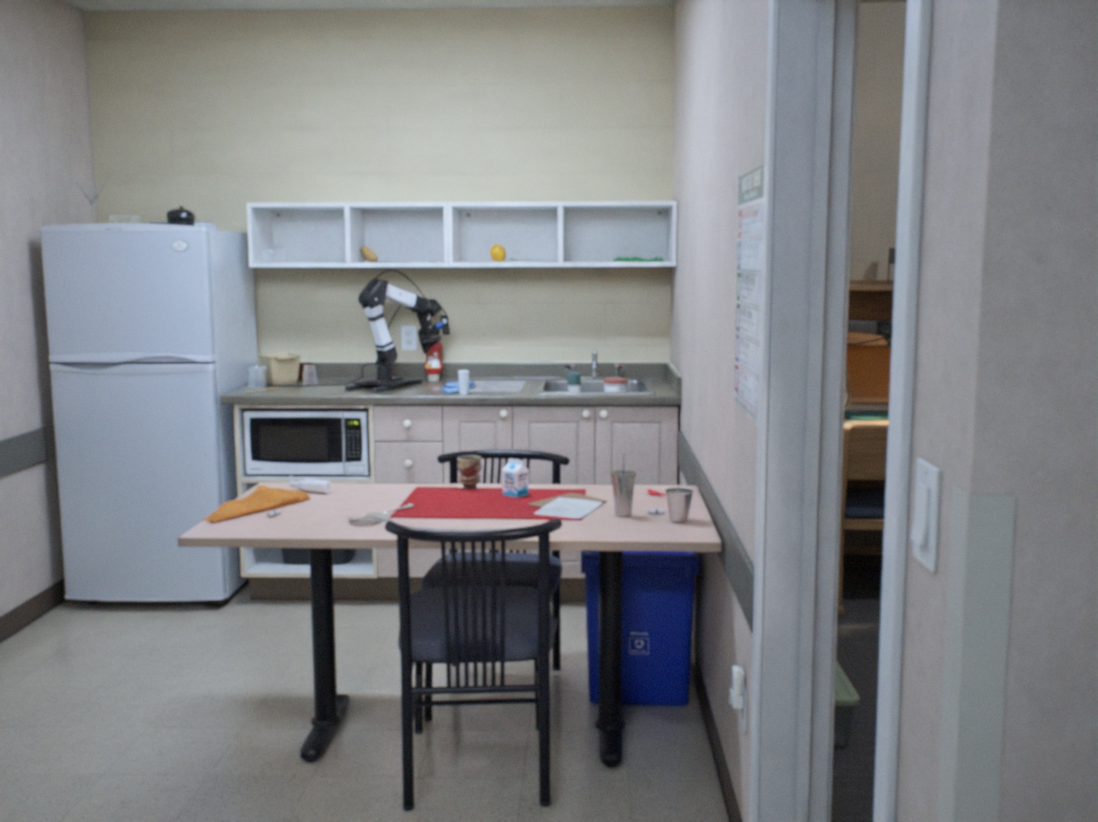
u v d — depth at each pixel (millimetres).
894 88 4697
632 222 4808
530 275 4868
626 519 3056
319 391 4468
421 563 4445
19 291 4238
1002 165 1010
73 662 3900
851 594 4646
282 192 4857
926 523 1165
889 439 1286
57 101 4542
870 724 3360
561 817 2807
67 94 4628
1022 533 1058
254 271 4911
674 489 3066
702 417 3506
